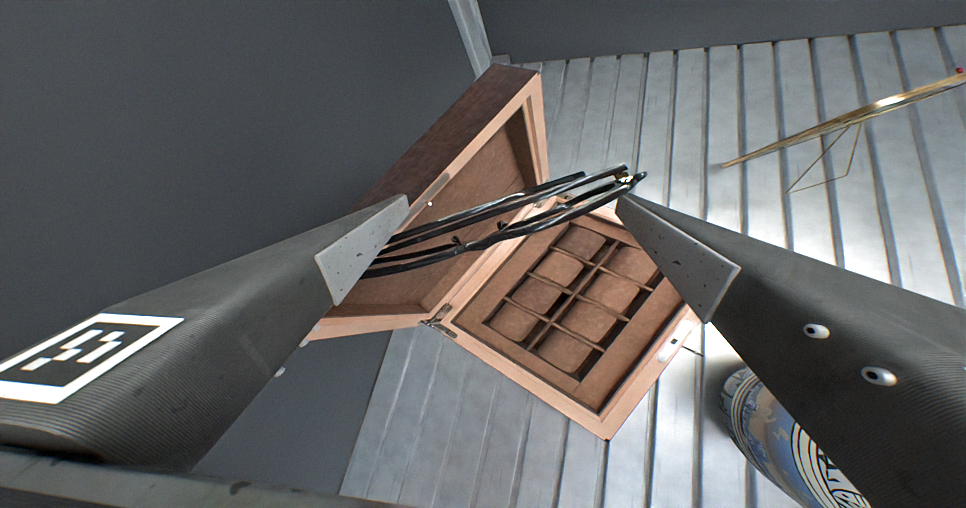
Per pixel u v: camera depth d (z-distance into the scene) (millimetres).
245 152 275
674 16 562
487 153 331
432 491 451
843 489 226
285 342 68
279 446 363
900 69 504
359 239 99
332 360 427
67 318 191
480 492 434
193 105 234
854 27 530
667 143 569
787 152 496
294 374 367
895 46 519
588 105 636
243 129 270
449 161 241
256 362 60
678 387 419
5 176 162
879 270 408
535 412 453
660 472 391
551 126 644
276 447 359
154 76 211
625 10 566
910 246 409
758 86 552
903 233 416
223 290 60
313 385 400
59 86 174
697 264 76
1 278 166
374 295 340
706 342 430
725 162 516
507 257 472
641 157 561
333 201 382
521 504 417
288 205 324
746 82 561
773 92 540
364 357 499
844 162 468
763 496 359
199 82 235
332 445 457
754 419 298
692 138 548
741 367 409
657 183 534
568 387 399
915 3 480
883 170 450
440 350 533
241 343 57
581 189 569
